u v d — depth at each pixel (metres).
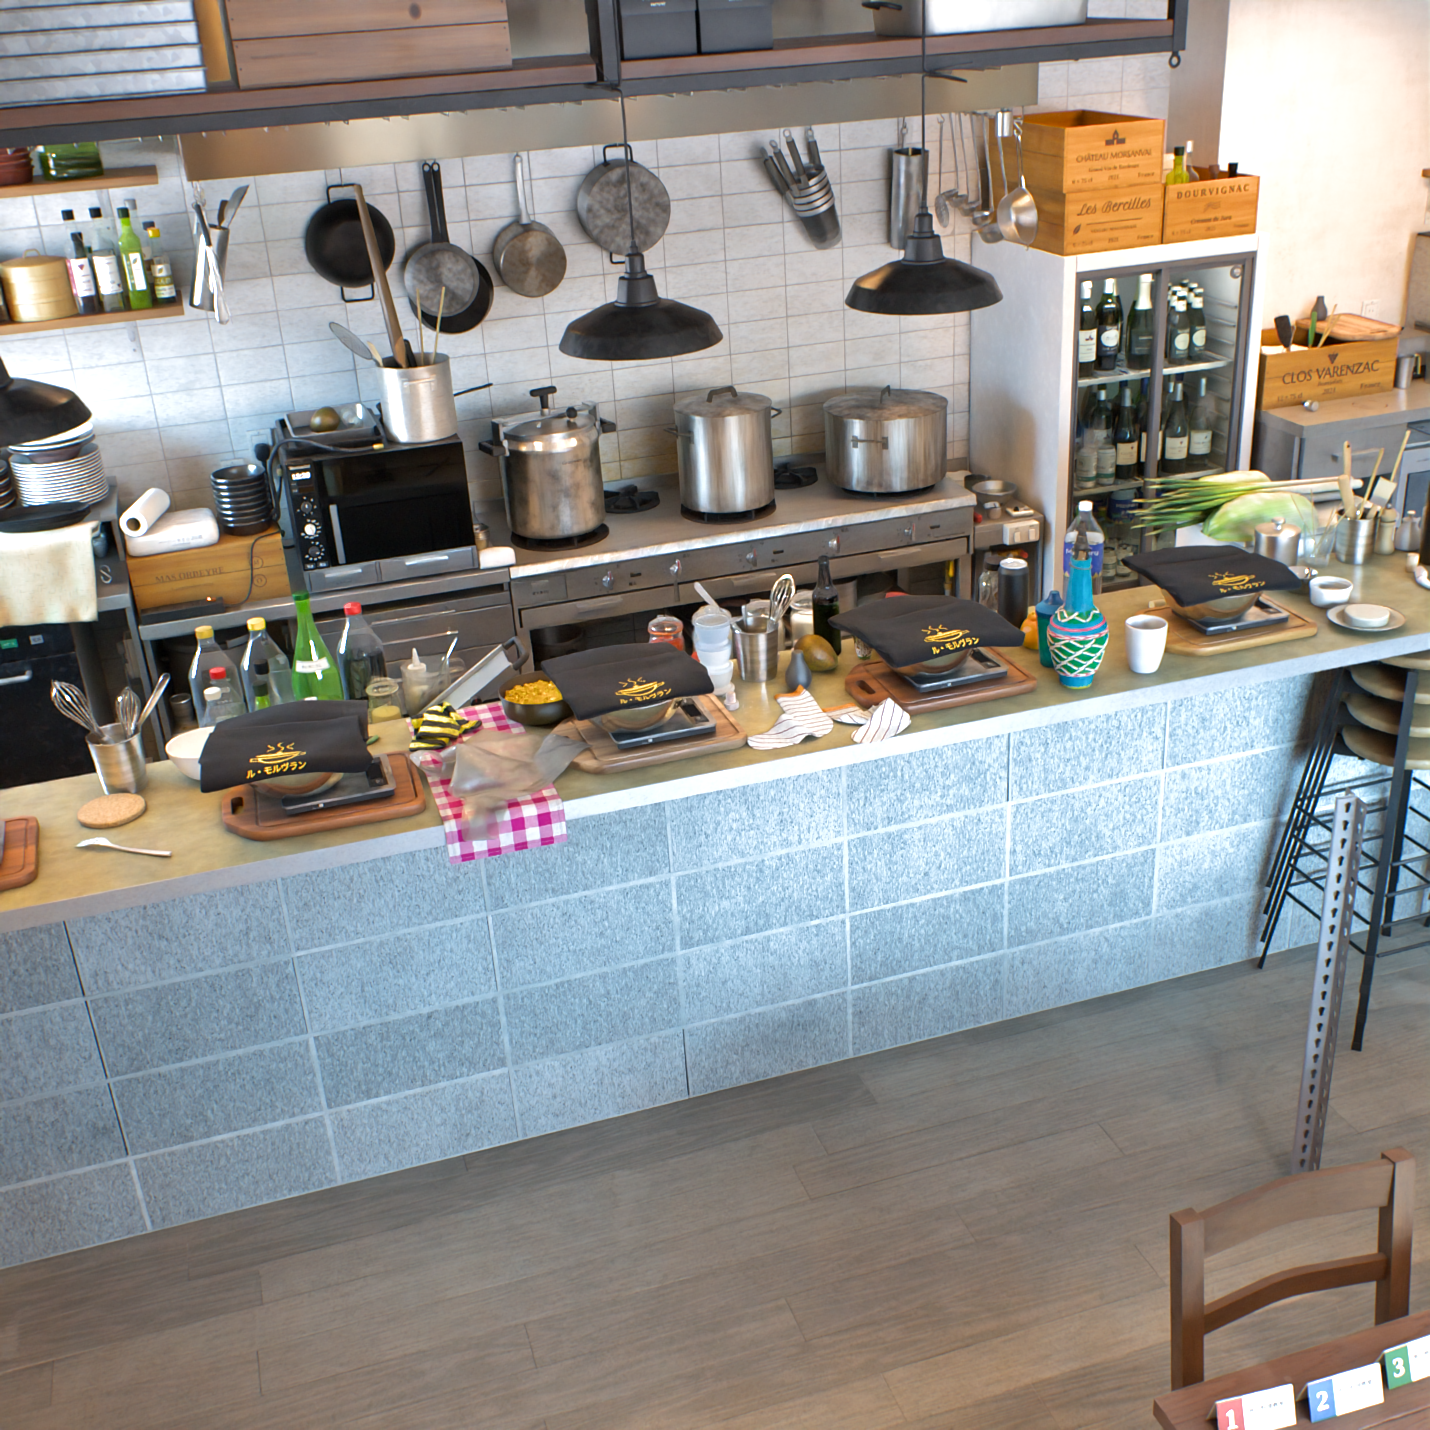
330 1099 3.455
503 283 4.992
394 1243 3.379
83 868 2.838
